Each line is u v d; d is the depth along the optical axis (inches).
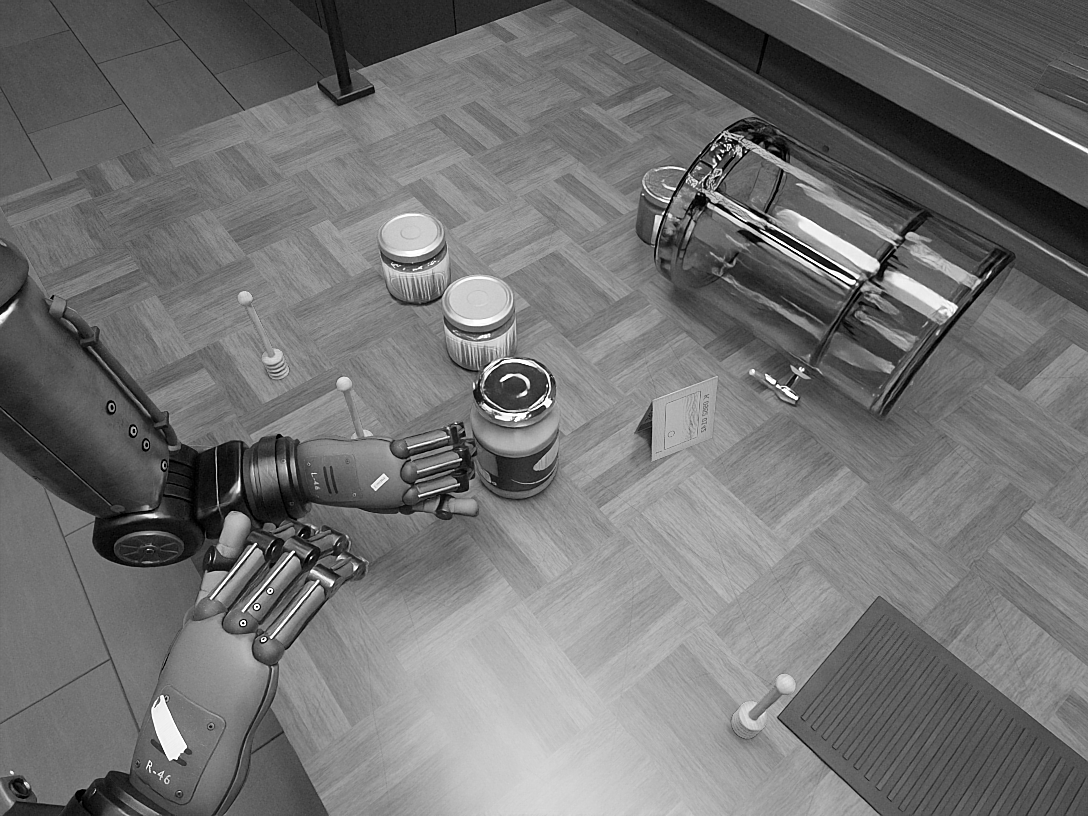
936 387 28.82
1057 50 34.86
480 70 42.60
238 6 112.00
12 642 53.54
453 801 19.98
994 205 36.19
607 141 38.50
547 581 23.81
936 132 36.80
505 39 44.78
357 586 23.65
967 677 22.00
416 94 41.01
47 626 54.28
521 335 30.24
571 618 23.08
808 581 23.91
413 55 43.54
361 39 89.02
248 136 38.44
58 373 14.84
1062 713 21.52
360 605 23.27
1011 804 19.97
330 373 28.93
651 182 32.03
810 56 38.29
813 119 41.56
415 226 29.83
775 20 38.94
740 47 44.04
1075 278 34.12
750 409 28.08
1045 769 20.51
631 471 26.36
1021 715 21.36
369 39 87.12
